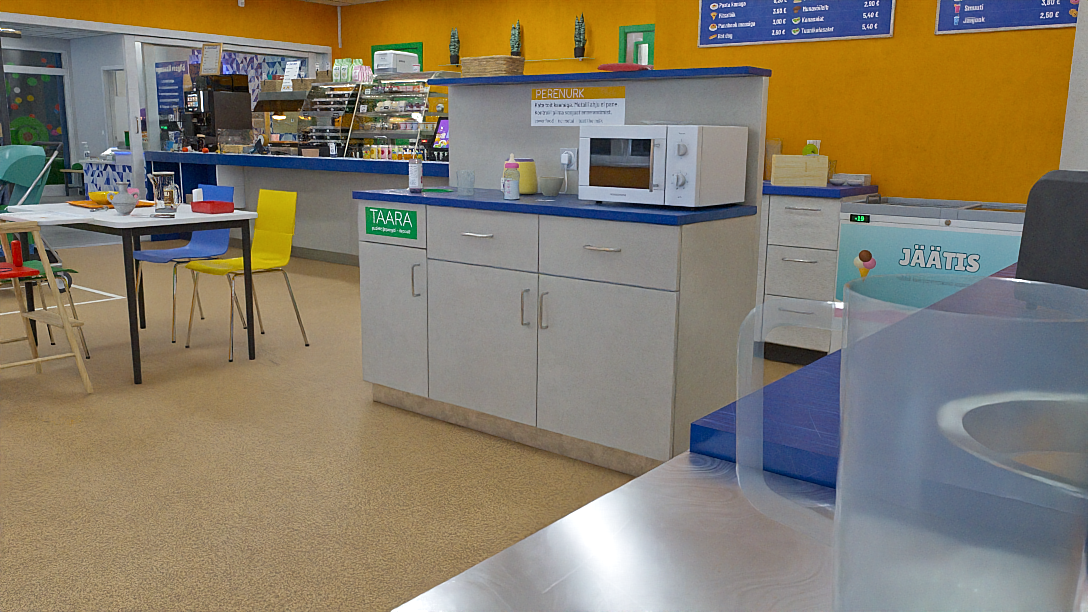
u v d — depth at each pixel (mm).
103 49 14276
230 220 4255
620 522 539
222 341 4821
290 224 4641
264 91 8675
